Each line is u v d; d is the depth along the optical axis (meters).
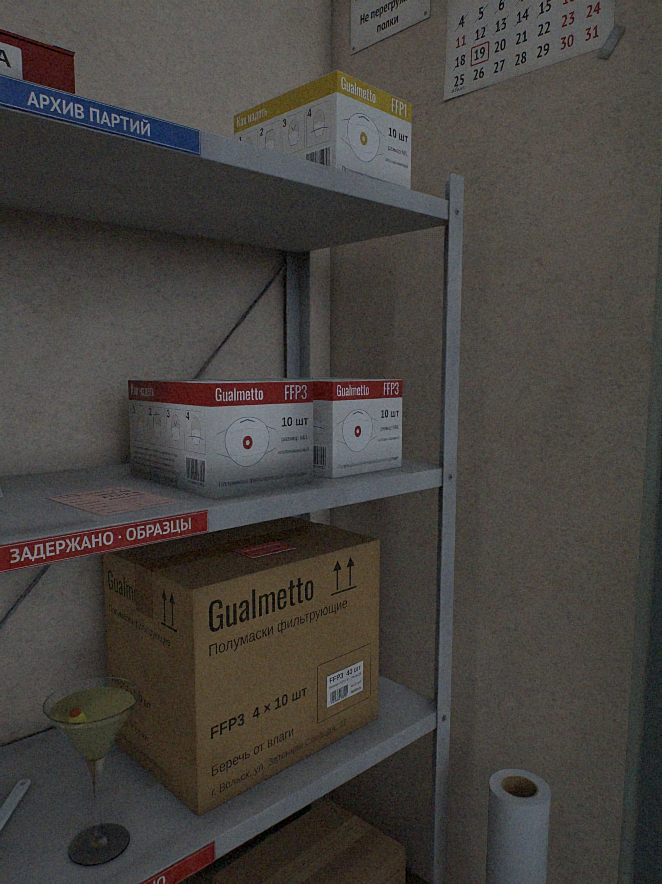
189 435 0.844
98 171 0.765
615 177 0.956
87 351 1.064
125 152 0.697
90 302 1.060
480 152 1.116
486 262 1.125
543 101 1.027
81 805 0.874
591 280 0.994
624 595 0.997
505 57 1.067
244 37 1.211
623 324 0.965
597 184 0.976
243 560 0.936
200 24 1.148
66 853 0.787
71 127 0.623
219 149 0.729
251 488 0.854
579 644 1.057
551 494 1.072
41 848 0.795
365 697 1.064
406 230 1.095
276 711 0.930
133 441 0.973
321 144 0.915
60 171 0.765
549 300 1.047
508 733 1.170
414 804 1.354
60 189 0.843
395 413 1.053
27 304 0.994
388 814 1.412
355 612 1.029
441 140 1.172
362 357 1.359
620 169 0.950
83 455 1.075
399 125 0.983
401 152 0.992
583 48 0.974
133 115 0.656
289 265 1.308
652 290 0.931
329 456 0.960
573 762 1.082
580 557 1.044
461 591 1.221
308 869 1.142
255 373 1.297
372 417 1.013
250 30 1.218
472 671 1.218
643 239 0.935
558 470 1.059
